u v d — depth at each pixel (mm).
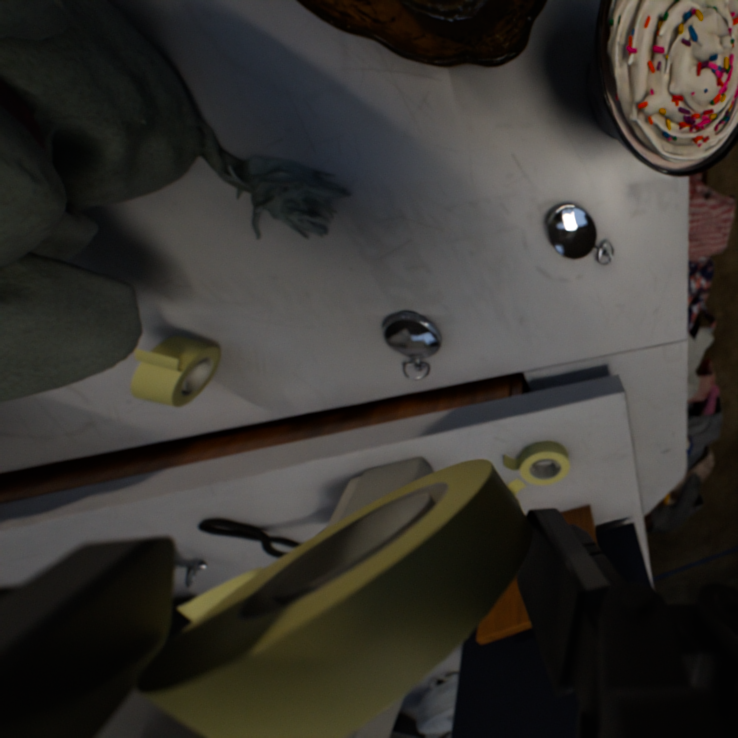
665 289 391
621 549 484
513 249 317
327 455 313
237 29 201
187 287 261
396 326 311
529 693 357
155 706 267
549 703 351
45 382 168
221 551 333
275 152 234
